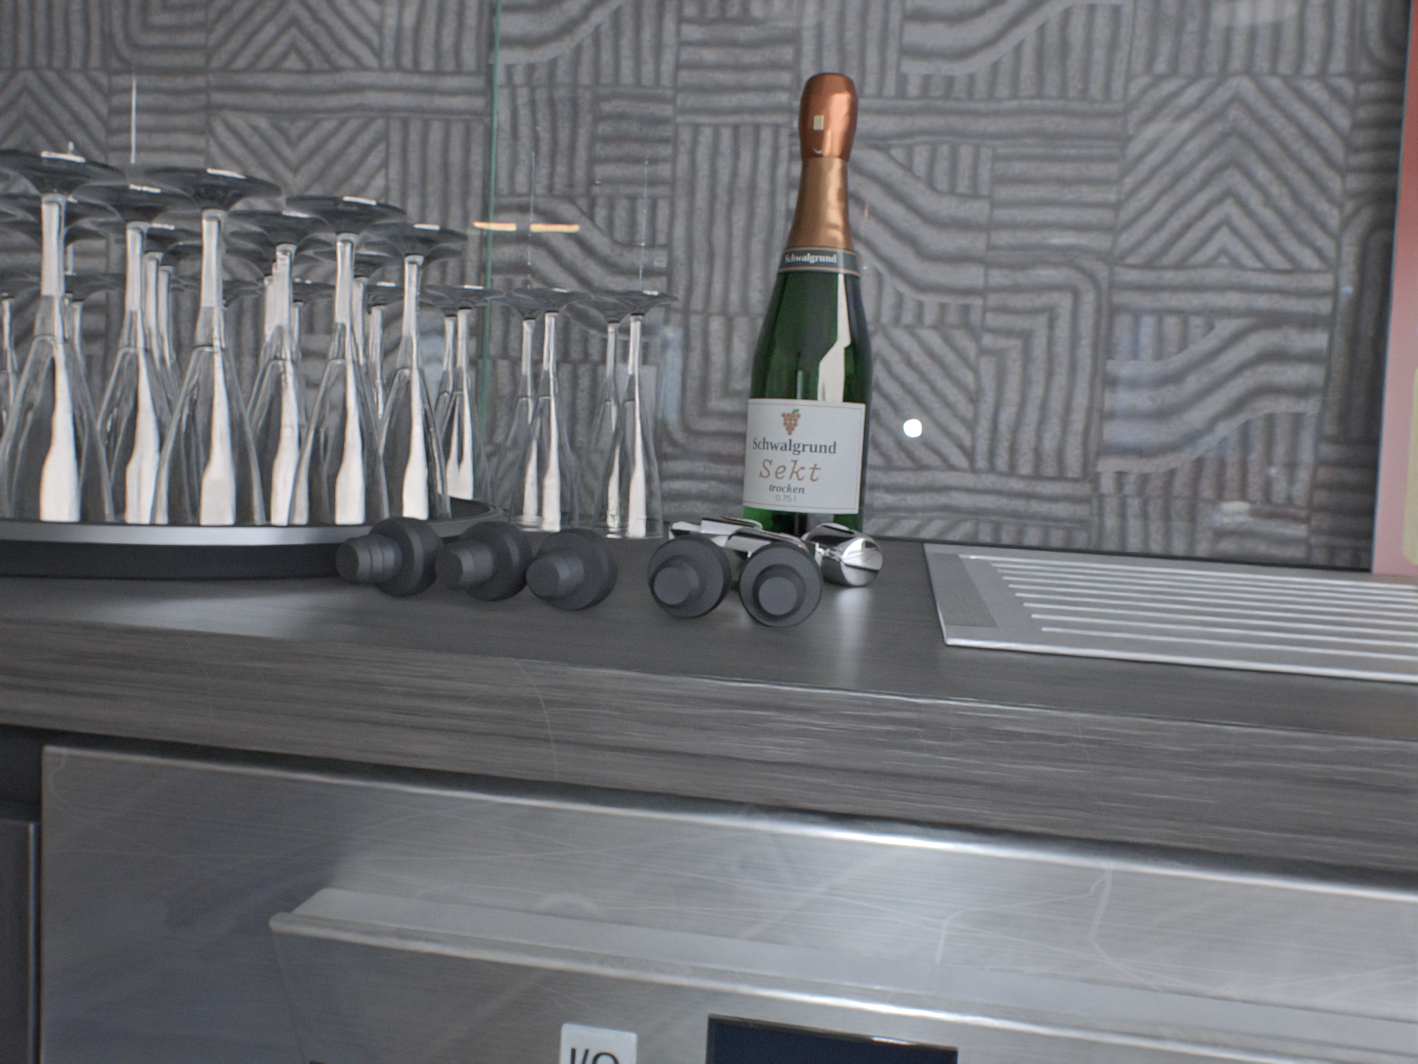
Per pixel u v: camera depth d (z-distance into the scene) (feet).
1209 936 1.181
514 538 1.634
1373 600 2.284
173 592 1.577
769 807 1.290
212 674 1.307
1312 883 1.163
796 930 1.252
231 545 1.679
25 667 1.346
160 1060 1.394
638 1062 1.175
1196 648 1.501
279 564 1.734
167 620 1.369
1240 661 1.429
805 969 1.193
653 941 1.239
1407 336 2.780
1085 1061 1.101
